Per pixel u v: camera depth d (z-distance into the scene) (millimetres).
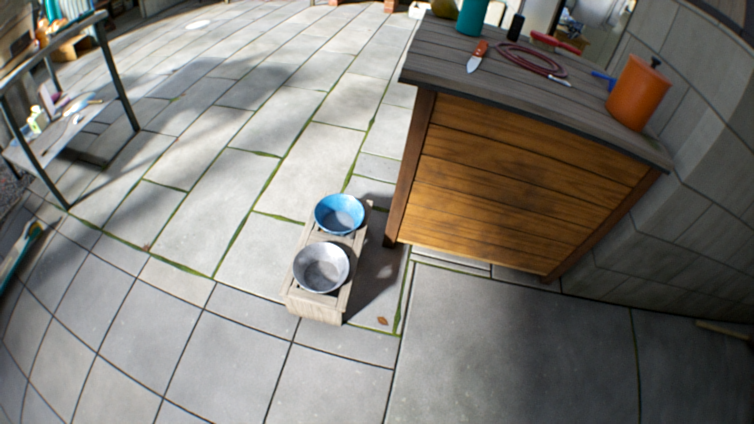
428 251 1036
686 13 414
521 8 2110
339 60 1919
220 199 1082
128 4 3139
